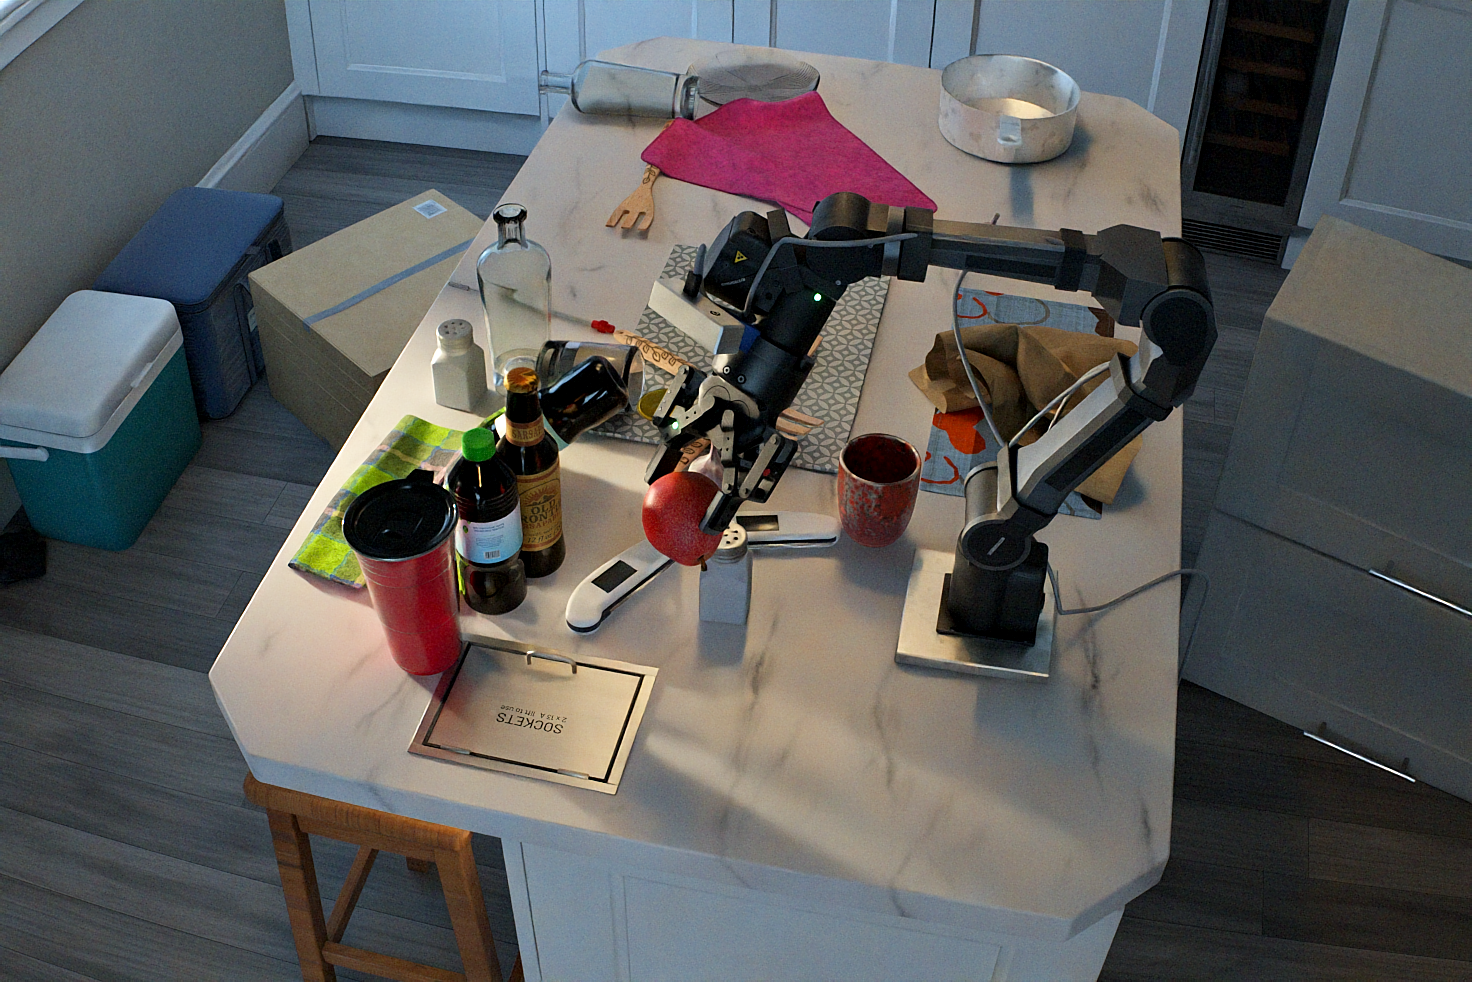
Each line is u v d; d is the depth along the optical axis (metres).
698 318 1.224
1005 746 1.417
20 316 2.866
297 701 1.432
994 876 1.312
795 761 1.400
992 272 1.240
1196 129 3.384
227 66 3.497
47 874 2.317
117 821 2.405
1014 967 1.423
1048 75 2.261
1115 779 1.390
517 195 2.085
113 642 2.691
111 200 3.121
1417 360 2.126
